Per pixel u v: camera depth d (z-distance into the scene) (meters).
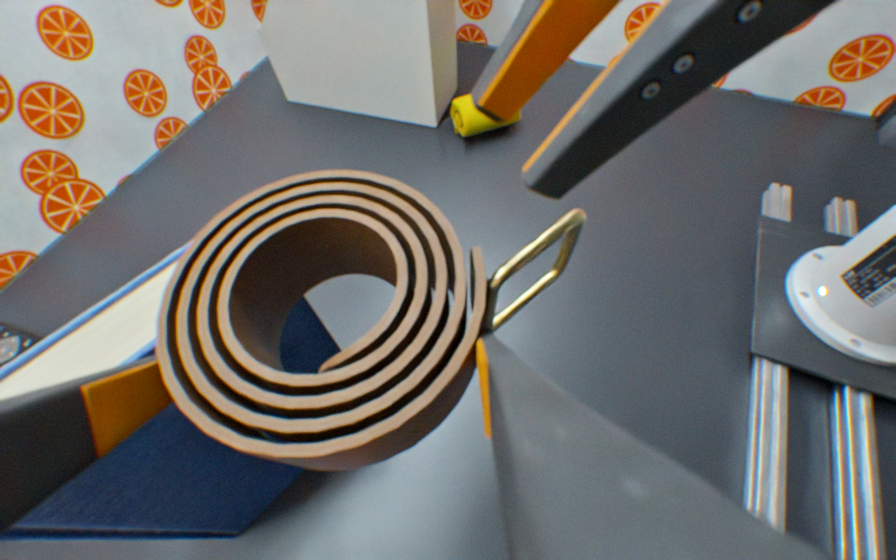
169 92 0.583
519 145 0.570
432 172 0.550
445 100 0.605
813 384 0.380
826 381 0.381
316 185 0.126
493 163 0.554
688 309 0.426
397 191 0.125
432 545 0.327
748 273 0.445
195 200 0.543
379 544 0.329
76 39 0.468
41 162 0.475
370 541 0.331
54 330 0.448
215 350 0.101
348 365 0.104
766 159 0.534
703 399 0.377
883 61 0.514
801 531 0.321
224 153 0.591
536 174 0.076
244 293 0.116
